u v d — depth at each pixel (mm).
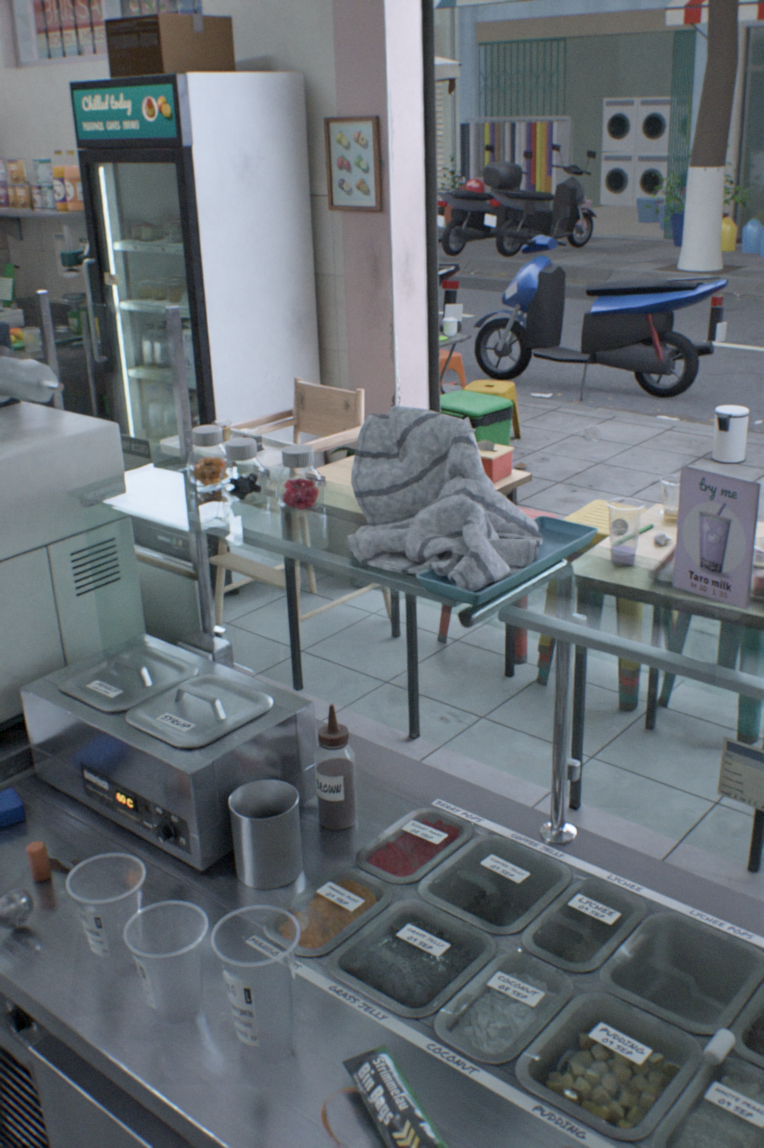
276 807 1572
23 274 5812
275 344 4379
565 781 1569
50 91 5204
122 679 1719
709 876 2833
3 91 5433
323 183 4330
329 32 4082
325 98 4192
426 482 1463
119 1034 1283
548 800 3167
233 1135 1150
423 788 1731
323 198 4354
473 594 1260
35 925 1462
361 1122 1161
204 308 4067
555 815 1590
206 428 1698
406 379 4463
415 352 4468
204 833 1524
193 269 3988
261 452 3735
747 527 1203
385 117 4046
